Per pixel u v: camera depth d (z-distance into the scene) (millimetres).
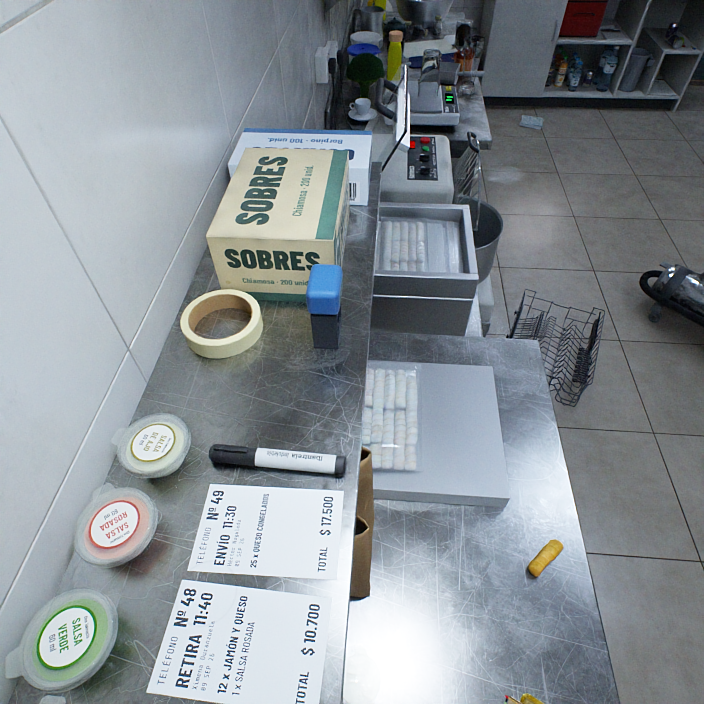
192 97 649
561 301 2573
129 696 367
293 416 526
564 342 2387
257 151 699
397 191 1593
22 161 356
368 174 750
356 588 789
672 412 2118
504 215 3082
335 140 790
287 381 557
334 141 787
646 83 3892
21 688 371
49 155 384
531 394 1098
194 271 686
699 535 1776
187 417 527
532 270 2737
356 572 729
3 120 338
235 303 627
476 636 791
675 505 1850
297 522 450
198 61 663
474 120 2016
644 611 1619
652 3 3871
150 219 552
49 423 400
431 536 897
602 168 3429
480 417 1010
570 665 764
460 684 750
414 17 2678
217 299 622
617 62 3807
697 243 2870
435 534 899
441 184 1580
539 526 905
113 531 416
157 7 543
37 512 391
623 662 1527
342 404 535
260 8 945
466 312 1315
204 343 564
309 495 467
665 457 1980
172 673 375
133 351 529
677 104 3927
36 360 381
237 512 457
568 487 954
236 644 387
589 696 738
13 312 355
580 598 826
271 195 624
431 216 1454
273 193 627
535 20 3557
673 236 2917
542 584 841
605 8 3558
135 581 420
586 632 793
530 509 927
